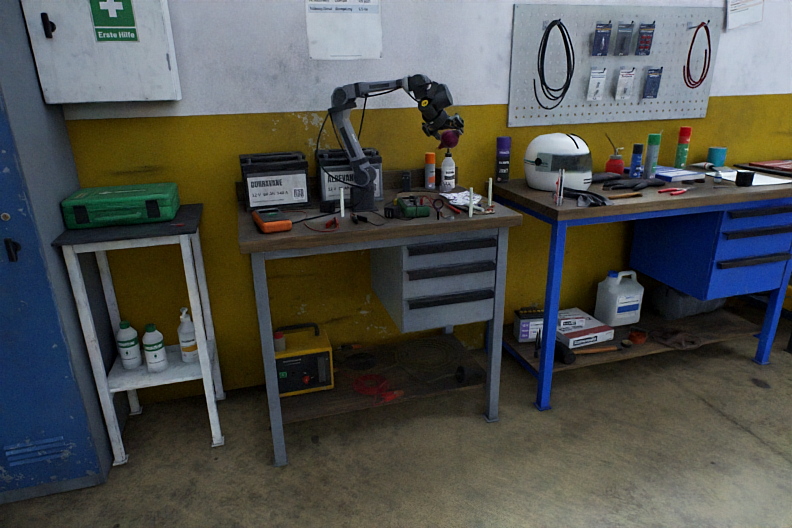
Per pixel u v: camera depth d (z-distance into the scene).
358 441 2.015
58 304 1.594
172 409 2.238
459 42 2.150
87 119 1.872
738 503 1.688
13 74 1.461
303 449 1.978
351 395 2.033
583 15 2.246
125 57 1.677
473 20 2.137
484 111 2.277
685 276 2.336
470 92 2.232
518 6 2.155
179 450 1.987
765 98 2.675
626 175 2.441
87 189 1.866
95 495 1.778
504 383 2.374
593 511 1.669
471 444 1.985
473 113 2.267
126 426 2.133
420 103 1.698
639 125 2.519
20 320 1.558
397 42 2.082
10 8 1.492
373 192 1.868
